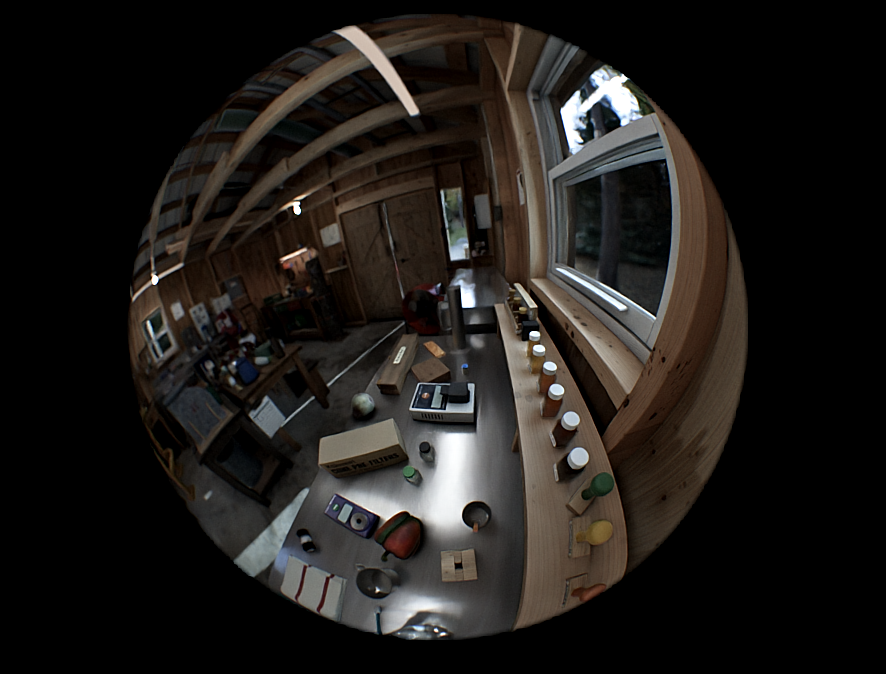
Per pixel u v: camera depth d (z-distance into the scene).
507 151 0.836
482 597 0.098
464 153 1.903
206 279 1.787
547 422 0.264
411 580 0.141
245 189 1.002
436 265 2.792
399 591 0.117
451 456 0.381
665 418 0.133
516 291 0.653
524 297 0.529
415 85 0.814
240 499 0.622
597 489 0.110
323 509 0.260
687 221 0.056
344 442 0.352
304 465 1.079
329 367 2.336
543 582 0.062
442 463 0.367
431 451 0.399
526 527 0.137
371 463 0.348
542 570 0.078
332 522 0.236
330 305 2.794
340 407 1.673
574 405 0.276
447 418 0.453
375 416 0.516
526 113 0.363
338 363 2.399
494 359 0.674
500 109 0.659
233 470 0.610
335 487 0.315
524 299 0.521
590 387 0.383
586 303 0.383
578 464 0.145
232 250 2.233
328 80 0.305
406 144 1.319
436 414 0.452
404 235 2.637
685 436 0.083
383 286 3.092
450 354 0.747
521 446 0.241
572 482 0.166
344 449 0.335
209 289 1.874
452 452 0.390
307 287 3.138
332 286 3.241
